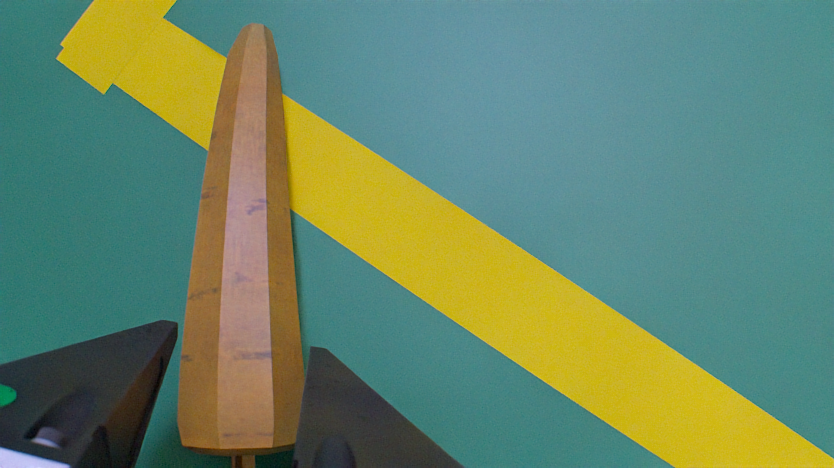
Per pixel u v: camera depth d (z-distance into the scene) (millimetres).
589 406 160
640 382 160
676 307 163
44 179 181
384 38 181
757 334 160
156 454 164
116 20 189
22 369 104
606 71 176
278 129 164
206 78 183
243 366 137
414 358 165
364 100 178
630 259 166
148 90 183
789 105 171
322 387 129
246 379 137
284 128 166
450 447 160
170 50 185
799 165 168
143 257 174
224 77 165
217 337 138
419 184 173
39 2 193
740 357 159
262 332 141
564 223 169
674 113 172
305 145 177
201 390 137
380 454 108
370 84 179
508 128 174
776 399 157
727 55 175
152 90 183
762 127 170
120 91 184
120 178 179
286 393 142
